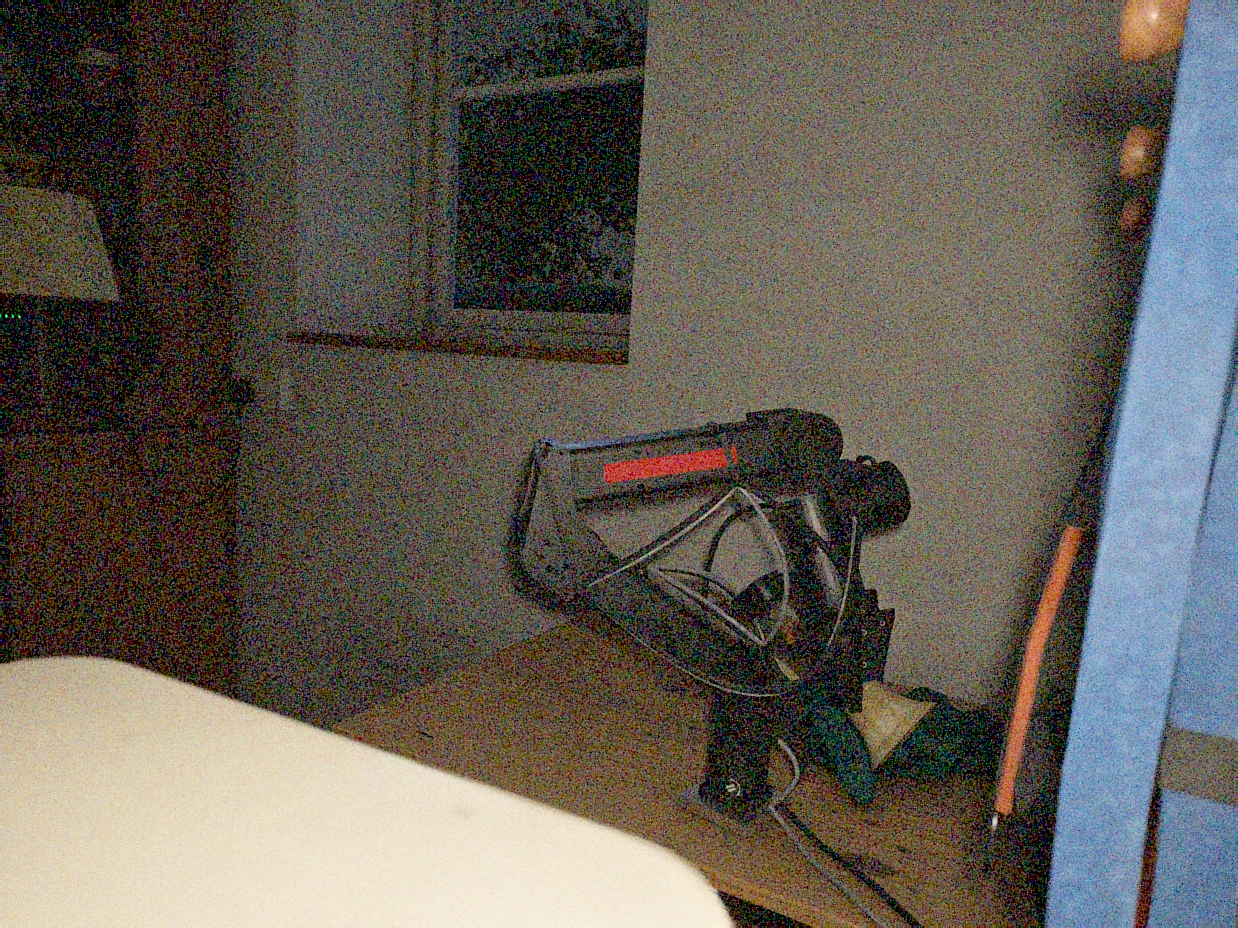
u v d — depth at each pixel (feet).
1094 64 3.393
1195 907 0.767
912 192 3.781
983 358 3.704
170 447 5.767
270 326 5.995
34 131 6.536
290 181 5.748
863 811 2.810
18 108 6.051
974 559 3.805
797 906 2.321
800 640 2.440
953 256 3.723
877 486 2.621
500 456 5.086
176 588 5.933
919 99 3.729
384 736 3.138
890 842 2.637
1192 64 0.665
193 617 6.073
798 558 2.648
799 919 2.322
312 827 0.465
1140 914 1.165
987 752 3.116
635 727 3.335
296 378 5.914
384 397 5.513
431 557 5.447
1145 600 0.673
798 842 2.545
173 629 5.952
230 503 6.217
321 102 5.804
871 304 3.918
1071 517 1.166
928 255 3.774
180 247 5.687
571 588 2.483
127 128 6.247
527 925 0.397
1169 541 0.661
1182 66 0.670
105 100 5.527
